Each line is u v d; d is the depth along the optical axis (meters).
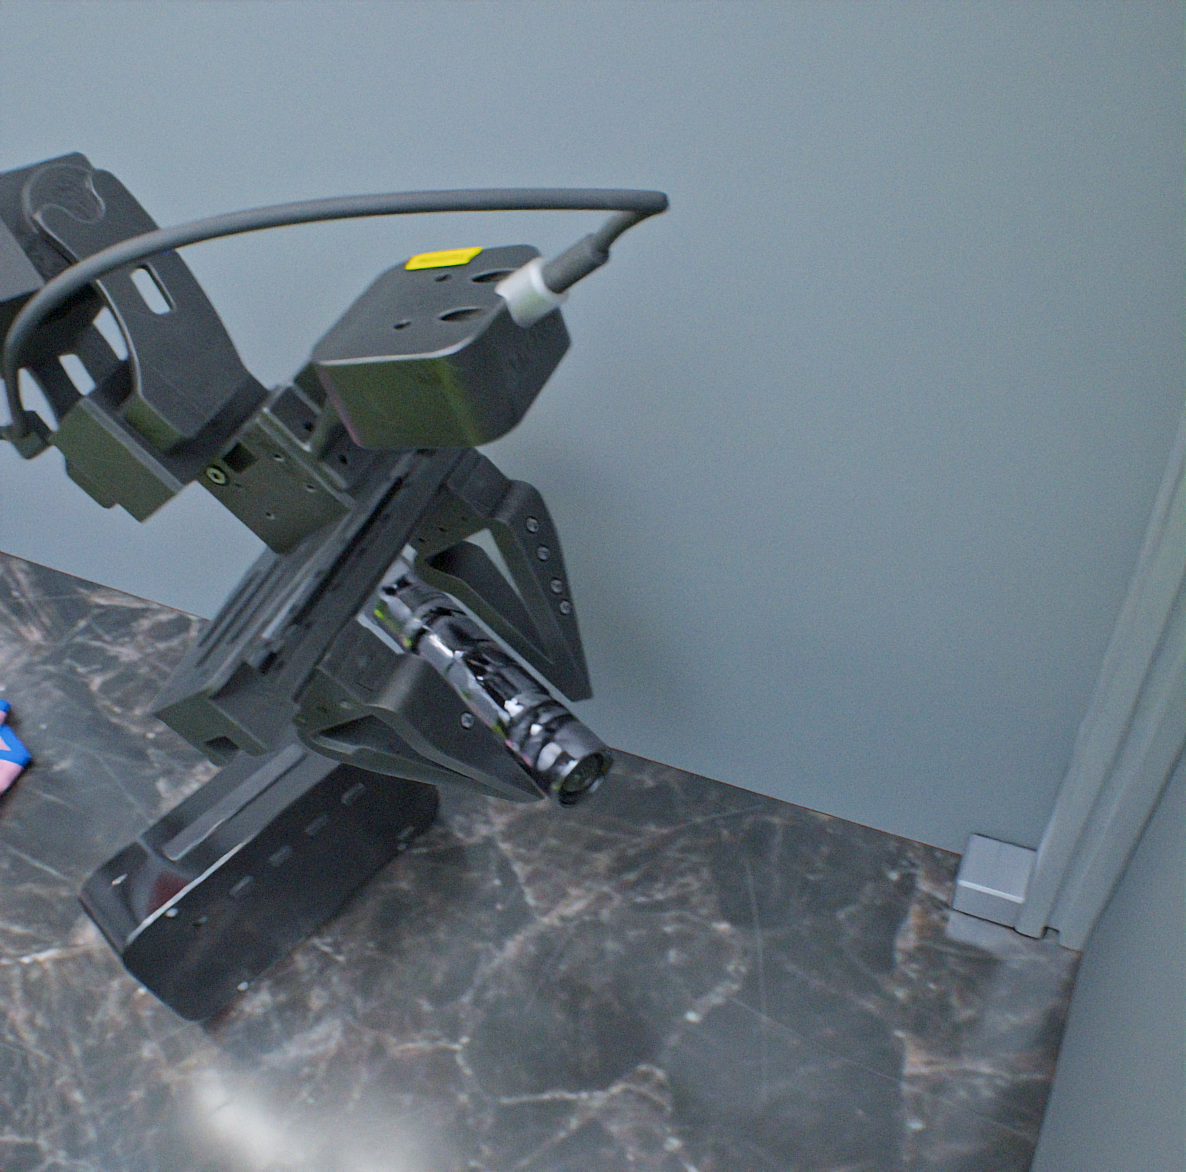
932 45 0.251
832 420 0.350
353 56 0.326
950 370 0.316
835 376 0.337
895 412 0.337
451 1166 0.447
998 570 0.365
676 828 0.538
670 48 0.281
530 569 0.351
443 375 0.232
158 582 0.676
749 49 0.272
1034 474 0.330
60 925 0.552
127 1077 0.492
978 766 0.449
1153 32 0.227
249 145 0.371
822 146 0.283
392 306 0.253
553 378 0.392
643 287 0.344
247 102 0.357
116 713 0.644
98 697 0.655
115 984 0.525
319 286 0.410
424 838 0.556
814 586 0.412
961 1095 0.434
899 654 0.419
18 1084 0.496
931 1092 0.437
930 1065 0.444
